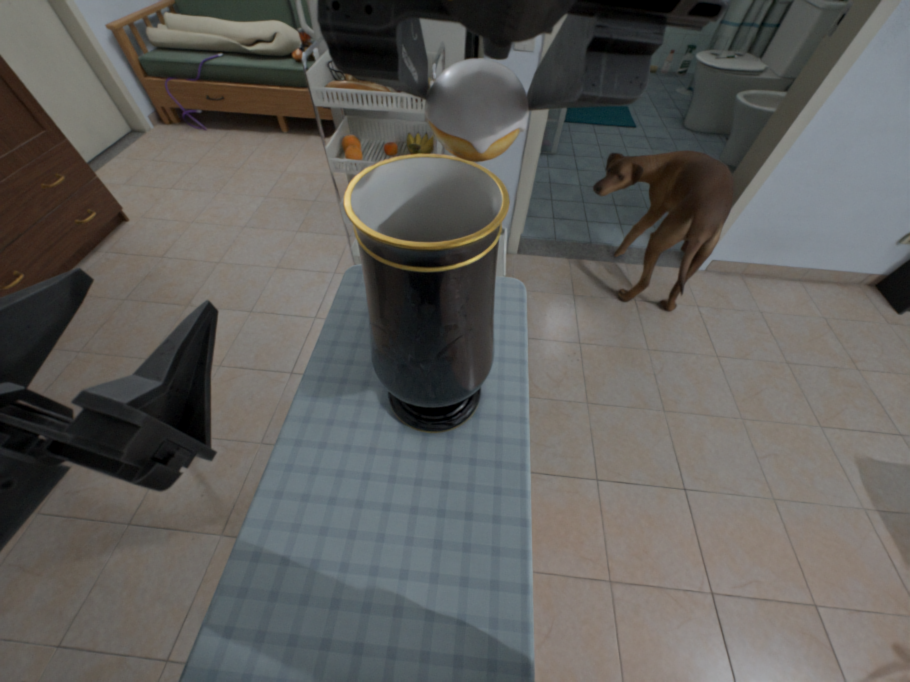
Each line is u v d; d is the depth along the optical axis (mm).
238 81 2501
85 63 2341
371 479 436
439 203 334
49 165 1657
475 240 242
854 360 1643
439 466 447
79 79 2316
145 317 1669
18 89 1523
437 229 359
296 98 2522
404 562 386
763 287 1907
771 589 1117
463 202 324
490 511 419
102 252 1916
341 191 2314
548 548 1165
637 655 1015
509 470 447
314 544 394
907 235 1690
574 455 1347
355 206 268
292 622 354
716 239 1423
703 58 2641
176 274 1837
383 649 344
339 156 1493
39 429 153
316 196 2274
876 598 1111
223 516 1192
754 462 1351
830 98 1310
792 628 1062
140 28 2568
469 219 333
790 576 1139
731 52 2734
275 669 334
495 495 429
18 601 1046
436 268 254
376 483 433
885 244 1747
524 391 513
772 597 1105
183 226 2062
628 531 1201
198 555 1125
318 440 462
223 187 2302
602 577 1123
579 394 1499
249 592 367
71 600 1051
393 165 298
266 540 395
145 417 147
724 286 1903
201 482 1252
